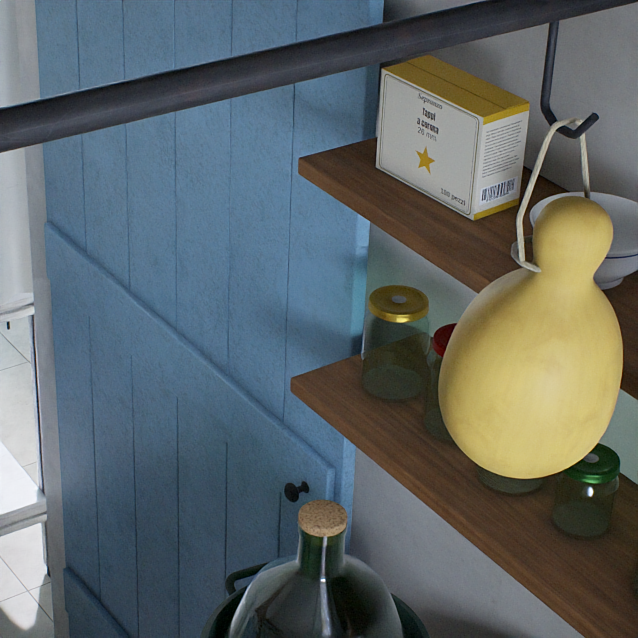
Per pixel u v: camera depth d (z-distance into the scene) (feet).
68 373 9.710
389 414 6.345
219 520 8.529
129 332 8.708
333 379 6.545
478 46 6.093
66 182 8.966
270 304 7.444
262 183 7.204
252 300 7.575
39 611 11.736
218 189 7.553
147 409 8.902
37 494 11.659
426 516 7.299
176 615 9.358
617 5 3.345
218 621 6.649
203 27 7.257
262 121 7.058
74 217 9.006
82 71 8.411
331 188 5.906
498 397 3.501
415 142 5.758
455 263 5.402
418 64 5.816
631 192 5.625
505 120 5.524
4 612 11.713
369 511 7.706
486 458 3.619
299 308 7.236
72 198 8.958
